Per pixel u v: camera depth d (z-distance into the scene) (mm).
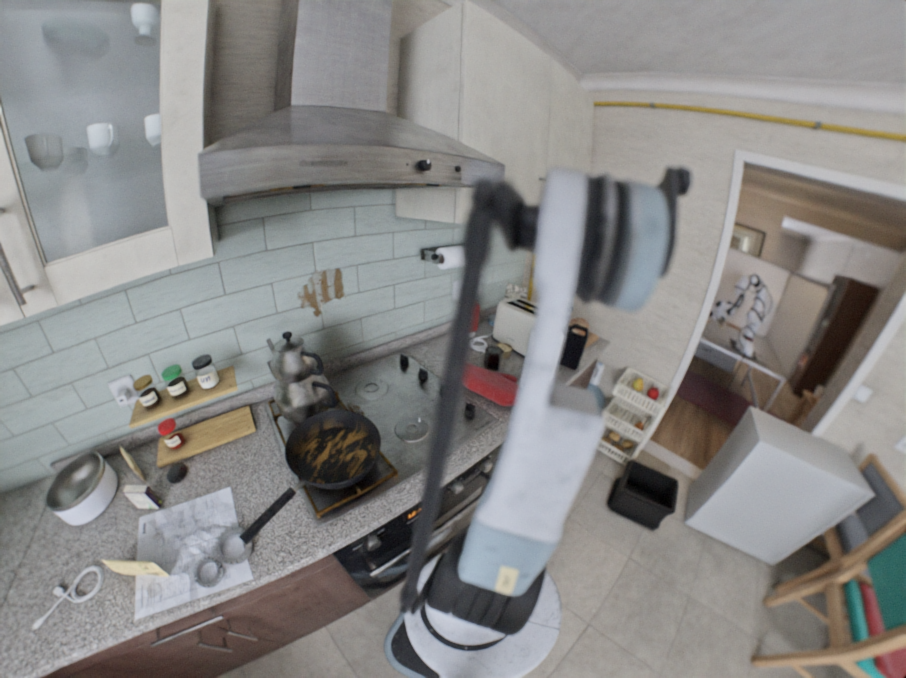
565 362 1112
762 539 739
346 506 562
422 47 595
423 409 880
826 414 641
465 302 166
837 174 417
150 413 500
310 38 359
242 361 791
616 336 1747
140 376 553
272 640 535
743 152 746
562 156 943
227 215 606
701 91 768
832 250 1868
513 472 214
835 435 595
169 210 310
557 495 201
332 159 348
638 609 768
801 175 559
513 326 1182
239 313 736
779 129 556
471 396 954
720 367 2711
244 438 705
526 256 1605
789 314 1519
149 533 359
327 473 588
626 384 1762
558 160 935
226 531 431
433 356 1175
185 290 596
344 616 839
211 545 399
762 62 415
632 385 1598
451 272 1262
